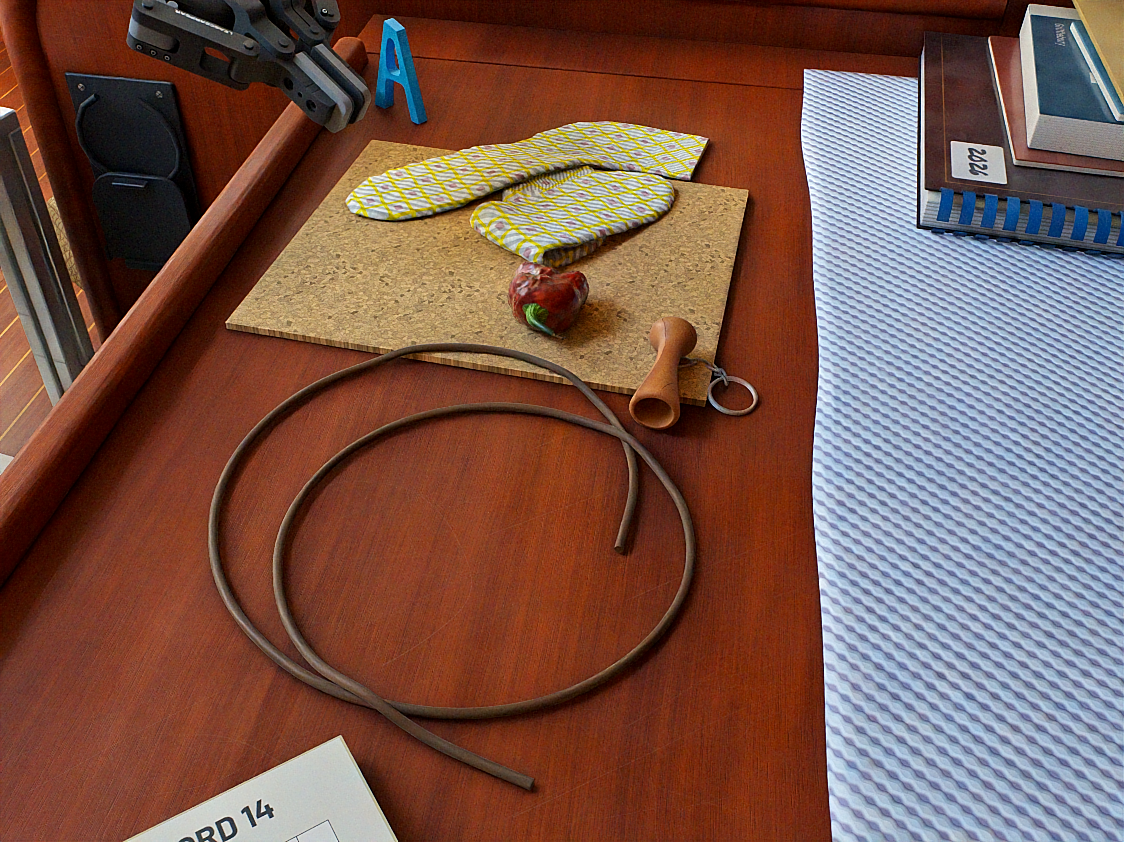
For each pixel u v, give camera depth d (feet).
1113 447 1.678
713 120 2.521
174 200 3.356
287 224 2.118
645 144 2.383
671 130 2.476
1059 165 2.206
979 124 2.368
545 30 2.902
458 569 1.461
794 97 2.628
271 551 1.476
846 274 2.027
